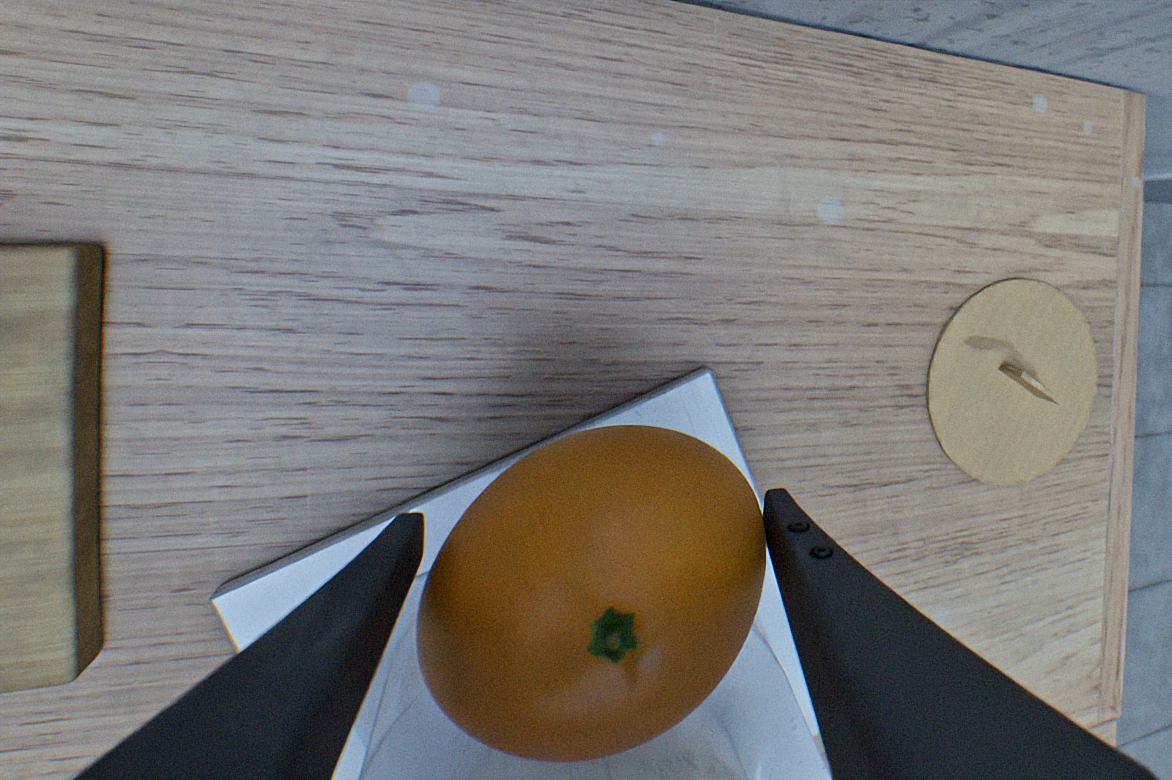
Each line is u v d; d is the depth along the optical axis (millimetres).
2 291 193
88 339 209
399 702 193
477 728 94
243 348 236
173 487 223
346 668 78
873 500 347
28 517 192
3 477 190
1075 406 407
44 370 196
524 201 282
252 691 70
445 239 268
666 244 308
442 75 270
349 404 250
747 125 328
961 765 72
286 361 242
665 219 308
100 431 215
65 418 198
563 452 113
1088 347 414
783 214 334
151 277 224
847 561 110
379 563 95
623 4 304
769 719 235
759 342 325
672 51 313
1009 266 394
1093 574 410
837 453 340
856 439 345
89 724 207
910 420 359
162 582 220
